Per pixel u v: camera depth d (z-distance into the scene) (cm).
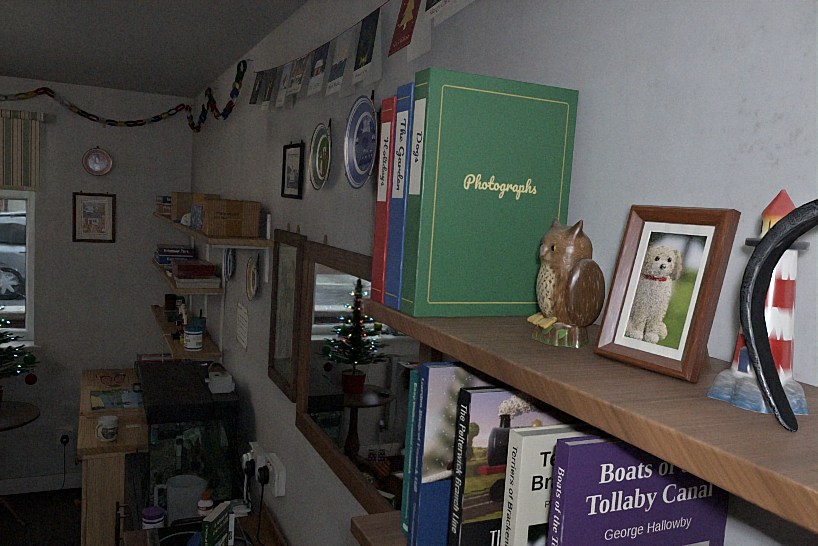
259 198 248.0
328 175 170.7
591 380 53.0
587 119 83.3
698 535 61.3
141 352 424.8
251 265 250.4
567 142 82.7
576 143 85.1
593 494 55.7
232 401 244.5
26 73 363.6
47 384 405.3
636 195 75.6
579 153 84.6
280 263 214.3
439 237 77.1
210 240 213.5
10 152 377.3
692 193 68.5
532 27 94.1
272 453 220.5
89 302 409.2
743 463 37.3
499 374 59.7
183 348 310.9
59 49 291.3
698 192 67.8
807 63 57.6
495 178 79.2
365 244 150.6
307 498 187.7
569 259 64.8
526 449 65.1
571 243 64.6
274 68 223.2
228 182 306.0
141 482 245.2
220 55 281.5
